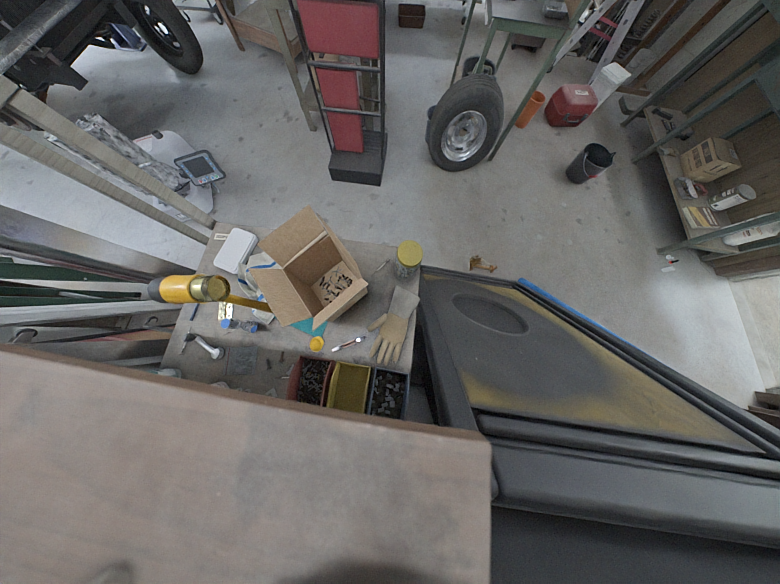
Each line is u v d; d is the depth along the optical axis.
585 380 0.518
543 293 1.251
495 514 0.270
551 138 1.955
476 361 0.533
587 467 0.292
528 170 1.835
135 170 0.417
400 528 0.119
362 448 0.131
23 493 0.119
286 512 0.120
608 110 2.094
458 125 1.443
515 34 2.223
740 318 1.488
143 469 0.124
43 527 0.115
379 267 0.590
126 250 0.463
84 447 0.127
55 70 1.115
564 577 0.214
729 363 1.394
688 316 1.485
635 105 2.050
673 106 1.971
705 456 0.345
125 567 0.111
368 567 0.114
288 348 0.526
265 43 2.050
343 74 1.118
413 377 1.344
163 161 1.418
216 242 0.604
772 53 1.367
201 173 1.335
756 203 1.424
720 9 1.558
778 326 1.475
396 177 1.779
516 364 0.544
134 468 0.124
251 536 0.117
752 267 1.413
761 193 1.407
